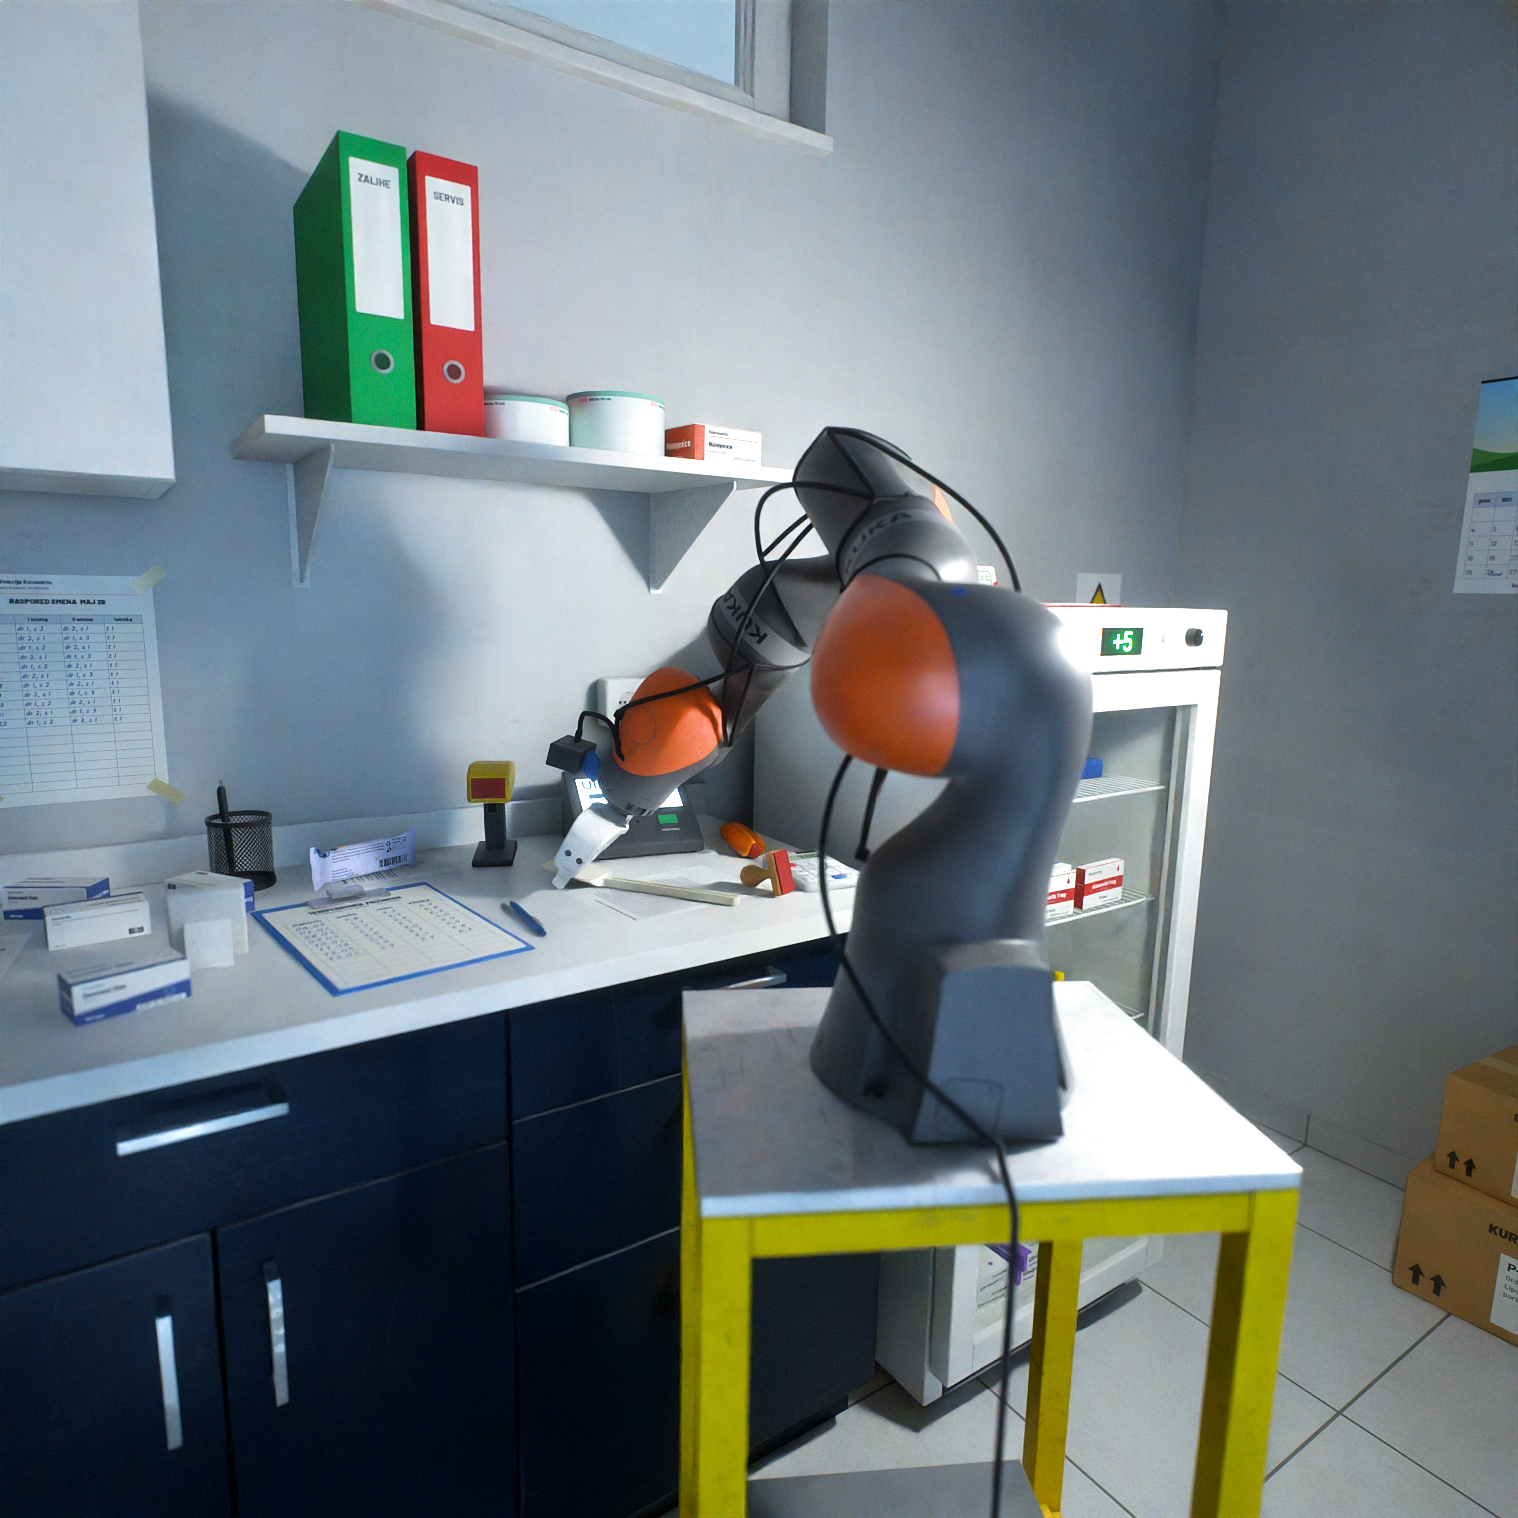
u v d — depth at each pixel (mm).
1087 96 2155
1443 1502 1463
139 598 1317
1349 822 2282
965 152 1989
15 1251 865
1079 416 2296
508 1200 1133
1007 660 780
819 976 1348
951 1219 741
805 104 1839
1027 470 2227
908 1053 815
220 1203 955
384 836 1528
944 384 2051
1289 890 2410
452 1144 1082
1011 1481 1122
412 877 1416
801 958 1325
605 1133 1193
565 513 1632
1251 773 2466
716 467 1436
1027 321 2157
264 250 1337
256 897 1313
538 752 1669
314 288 1270
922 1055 793
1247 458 2411
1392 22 2082
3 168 949
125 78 990
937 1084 777
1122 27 2183
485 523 1561
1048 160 2119
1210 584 2515
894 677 779
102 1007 935
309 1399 1036
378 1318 1066
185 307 1297
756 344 1786
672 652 1785
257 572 1391
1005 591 822
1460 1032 2127
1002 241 2081
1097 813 1829
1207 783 1679
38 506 1242
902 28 1859
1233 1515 814
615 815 1385
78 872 1310
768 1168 753
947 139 1958
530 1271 1163
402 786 1550
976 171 2012
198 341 1311
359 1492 1084
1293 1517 1435
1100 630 1453
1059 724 802
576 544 1651
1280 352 2326
